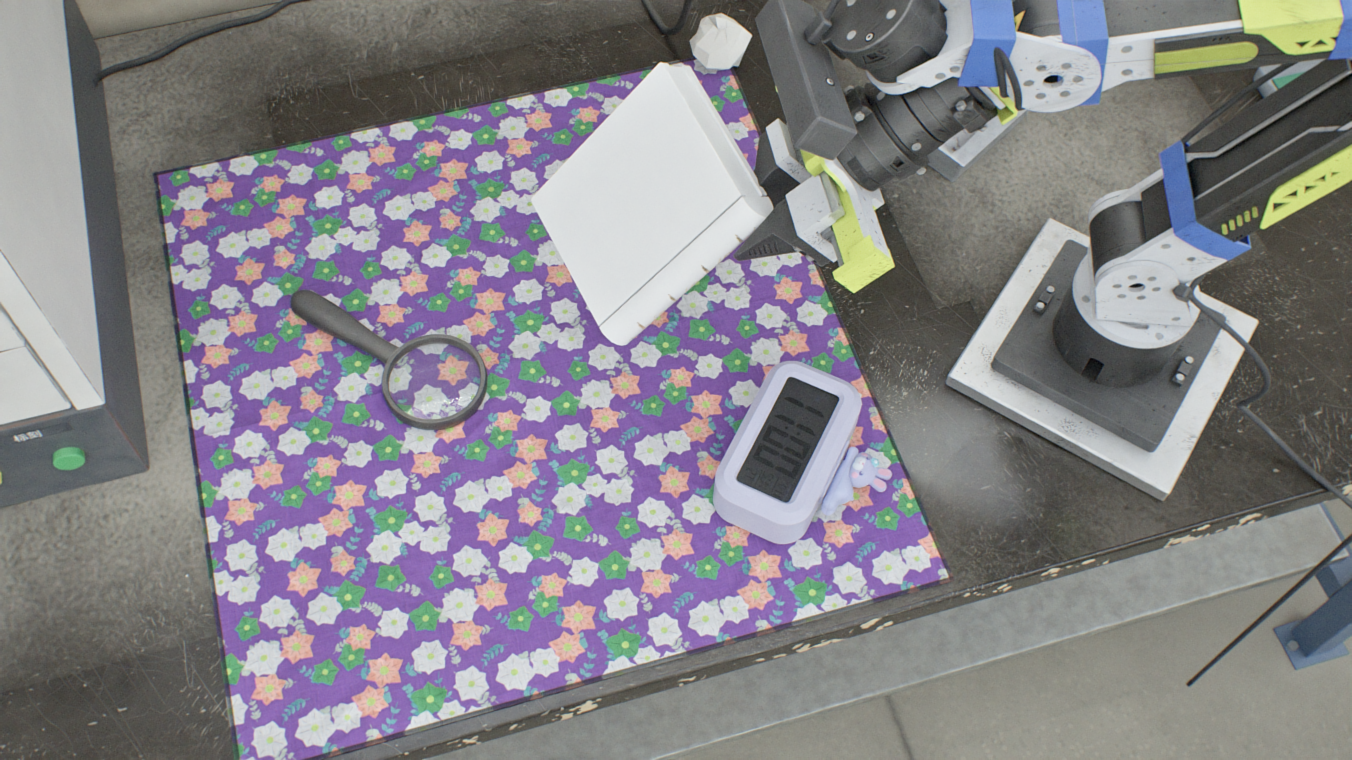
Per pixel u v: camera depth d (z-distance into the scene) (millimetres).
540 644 1008
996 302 1145
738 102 1276
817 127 807
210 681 994
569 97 1277
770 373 1079
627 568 1039
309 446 1090
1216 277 1181
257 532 1052
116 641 1009
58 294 929
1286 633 1849
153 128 1257
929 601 1029
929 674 1636
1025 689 1812
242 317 1151
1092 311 1041
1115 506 1070
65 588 1029
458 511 1062
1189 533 1067
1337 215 1215
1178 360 1100
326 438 1094
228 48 1308
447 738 974
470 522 1057
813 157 892
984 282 1176
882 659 1645
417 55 1305
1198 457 1092
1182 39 783
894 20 807
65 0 1197
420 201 1214
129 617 1018
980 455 1092
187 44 1310
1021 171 1238
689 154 947
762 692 1624
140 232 1197
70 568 1038
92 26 1328
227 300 1160
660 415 1106
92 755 966
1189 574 1704
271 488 1071
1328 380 1129
